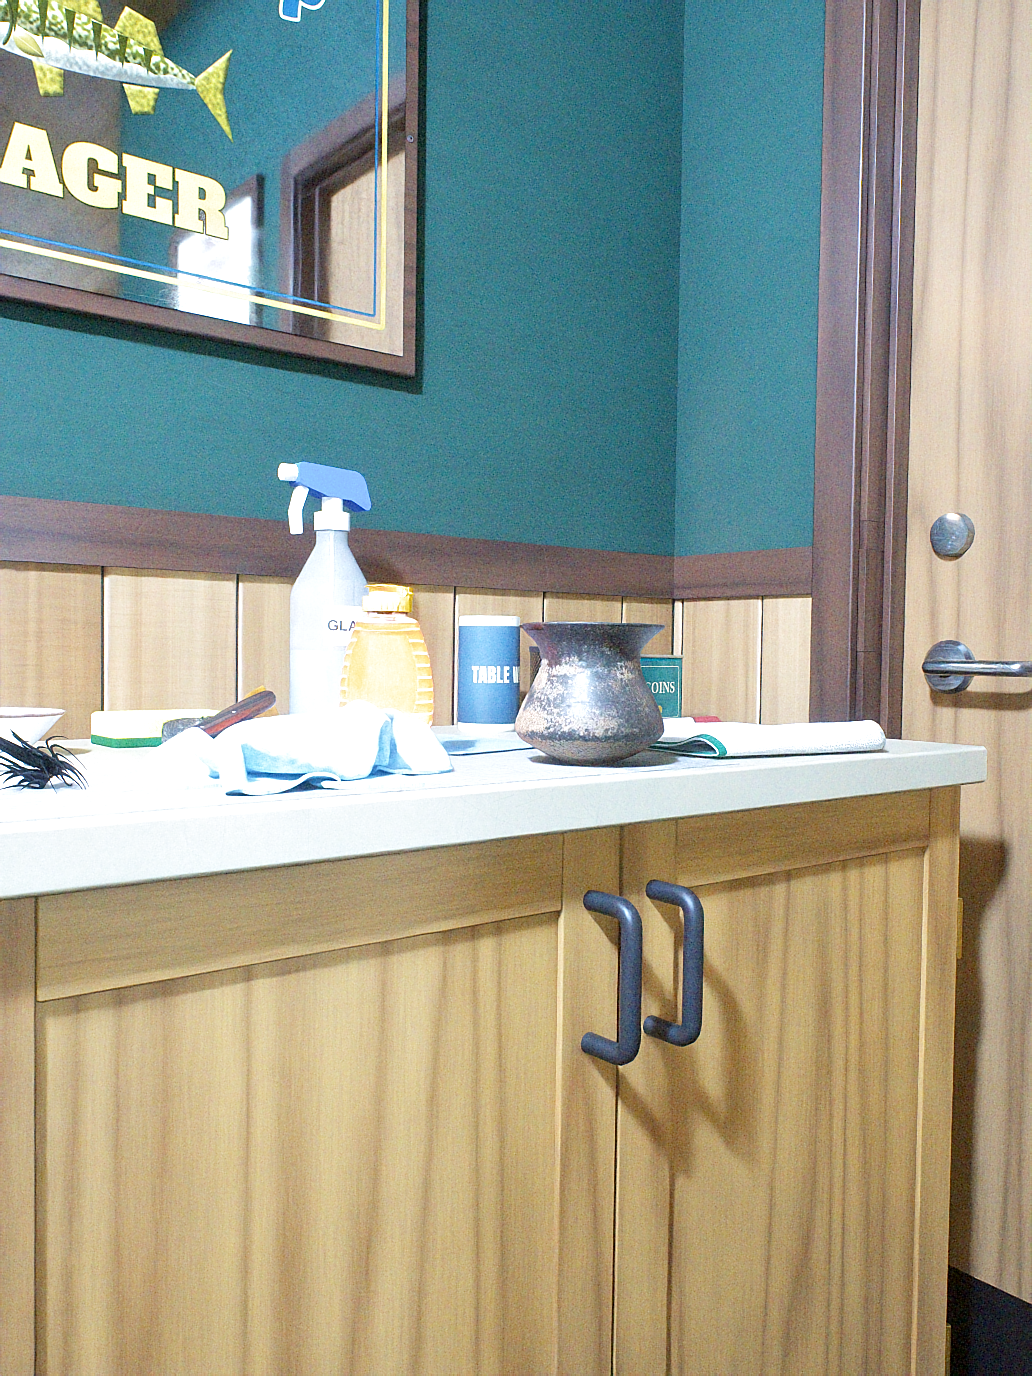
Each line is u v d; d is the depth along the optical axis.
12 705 1.062
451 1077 0.788
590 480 1.511
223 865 0.640
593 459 1.513
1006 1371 1.315
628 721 0.868
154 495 1.140
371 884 0.735
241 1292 0.693
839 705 1.383
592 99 1.490
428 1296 0.783
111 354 1.108
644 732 0.875
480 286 1.386
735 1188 0.987
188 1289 0.672
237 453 1.194
